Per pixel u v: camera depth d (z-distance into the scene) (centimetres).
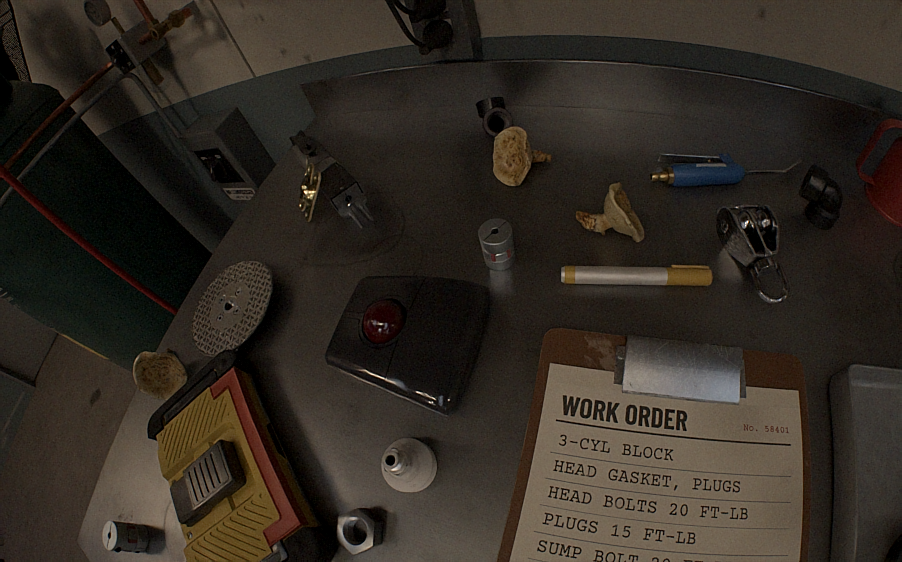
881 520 13.1
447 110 51.3
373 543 21.4
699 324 26.4
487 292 30.5
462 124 48.3
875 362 19.5
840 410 17.9
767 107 34.1
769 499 17.5
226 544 21.3
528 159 36.2
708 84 35.5
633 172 36.9
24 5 43.3
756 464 19.1
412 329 28.0
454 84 48.4
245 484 24.6
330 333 33.9
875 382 18.3
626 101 42.1
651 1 31.2
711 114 38.5
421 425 27.3
